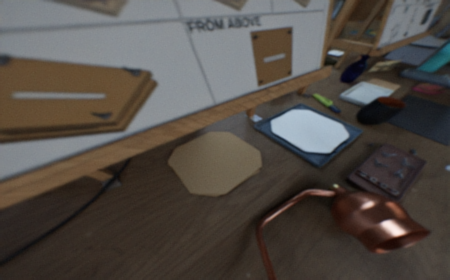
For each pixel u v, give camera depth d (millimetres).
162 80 123
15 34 76
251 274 211
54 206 266
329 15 204
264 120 433
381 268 220
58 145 105
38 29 79
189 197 285
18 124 90
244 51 154
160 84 124
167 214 263
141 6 97
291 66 206
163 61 118
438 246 241
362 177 319
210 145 369
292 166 341
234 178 308
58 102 95
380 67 723
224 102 169
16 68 81
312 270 216
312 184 311
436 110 517
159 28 107
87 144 114
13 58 79
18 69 81
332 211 238
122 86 110
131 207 269
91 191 287
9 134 90
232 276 209
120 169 322
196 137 396
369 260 226
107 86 105
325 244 239
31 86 86
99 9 88
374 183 306
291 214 269
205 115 148
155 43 110
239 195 290
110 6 90
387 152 374
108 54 98
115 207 268
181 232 244
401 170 324
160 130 129
